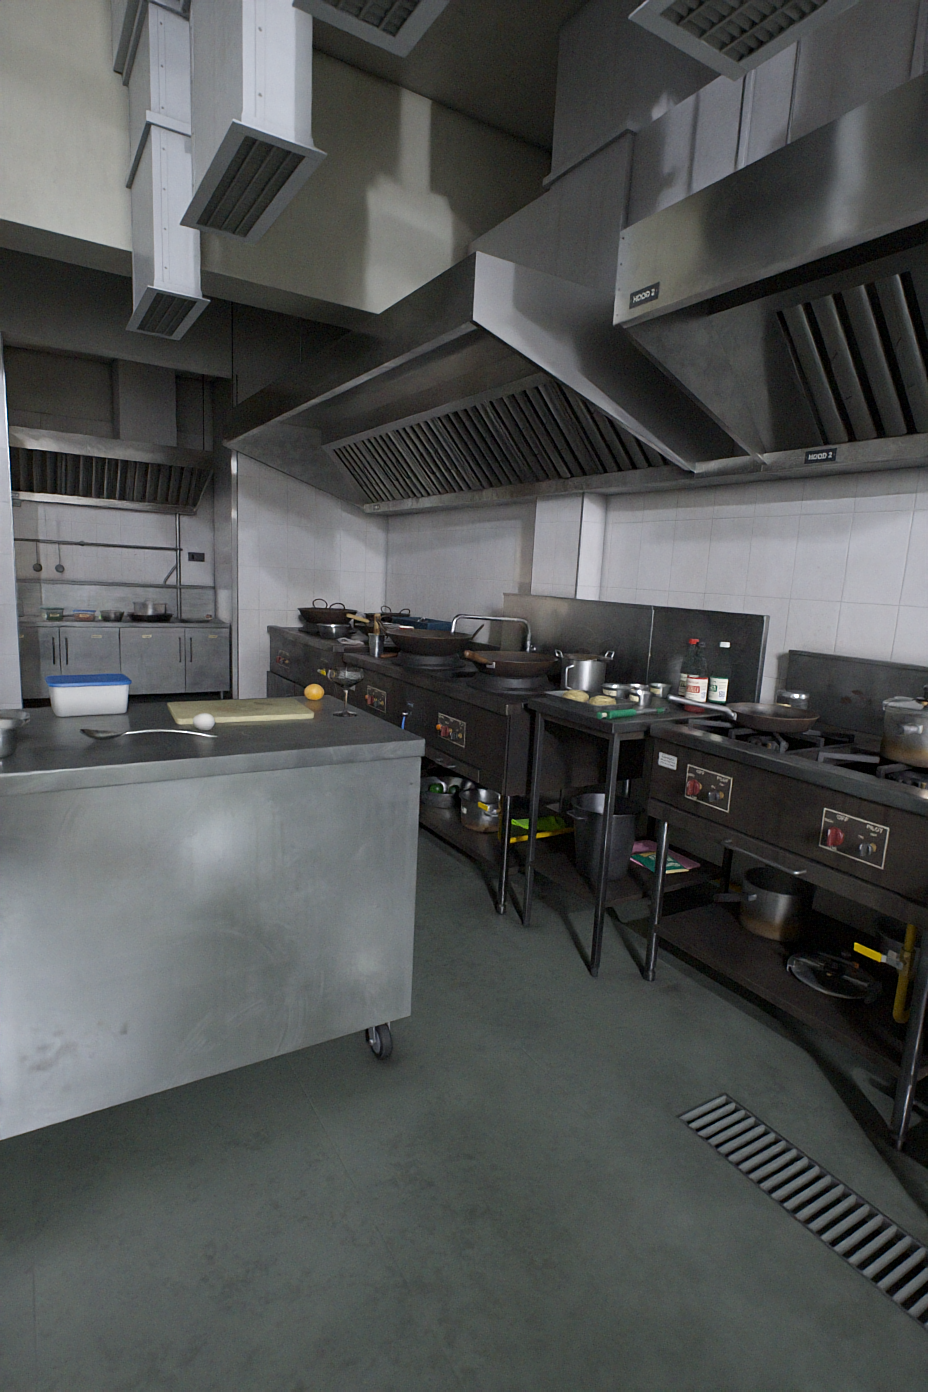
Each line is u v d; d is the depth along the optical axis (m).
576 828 2.662
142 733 1.761
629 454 3.082
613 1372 1.252
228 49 1.591
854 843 1.803
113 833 1.518
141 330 2.910
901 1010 1.790
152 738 1.718
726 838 2.125
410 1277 1.401
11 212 2.634
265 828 1.688
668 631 2.960
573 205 2.853
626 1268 1.443
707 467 2.744
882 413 2.140
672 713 2.536
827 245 1.559
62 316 4.281
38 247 2.854
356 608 5.560
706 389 2.343
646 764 3.372
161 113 2.390
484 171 3.545
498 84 3.221
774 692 2.781
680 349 2.257
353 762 1.768
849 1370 1.275
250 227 1.981
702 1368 1.266
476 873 3.308
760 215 1.687
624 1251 1.479
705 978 2.525
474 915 2.900
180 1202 1.537
